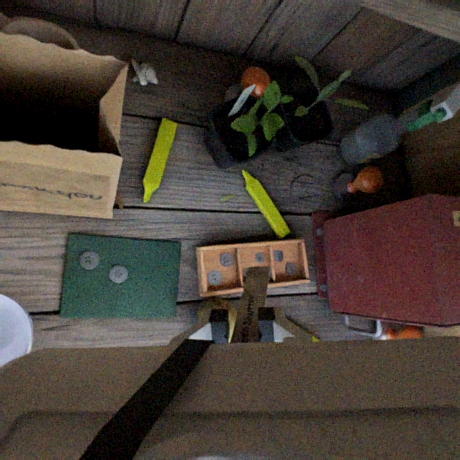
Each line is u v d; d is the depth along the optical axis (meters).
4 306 0.377
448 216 0.405
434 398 0.100
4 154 0.243
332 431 0.095
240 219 0.531
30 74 0.260
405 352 0.122
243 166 0.548
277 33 0.526
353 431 0.094
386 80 0.669
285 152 0.586
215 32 0.519
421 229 0.407
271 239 0.549
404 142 0.702
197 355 0.127
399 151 0.701
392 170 0.685
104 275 0.437
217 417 0.103
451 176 0.604
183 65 0.530
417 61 0.606
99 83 0.281
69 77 0.269
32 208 0.400
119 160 0.246
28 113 0.332
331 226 0.565
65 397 0.113
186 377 0.111
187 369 0.116
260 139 0.486
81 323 0.422
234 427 0.099
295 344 0.133
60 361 0.134
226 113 0.471
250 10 0.476
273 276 0.520
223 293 0.479
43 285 0.411
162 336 0.459
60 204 0.391
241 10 0.476
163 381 0.109
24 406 0.110
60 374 0.126
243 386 0.112
